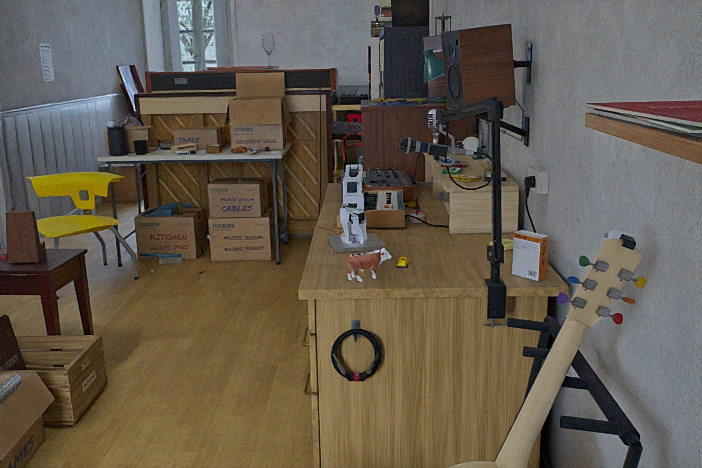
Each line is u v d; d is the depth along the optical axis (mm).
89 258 4903
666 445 1314
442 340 1967
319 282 1920
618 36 1532
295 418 2683
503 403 2011
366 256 1917
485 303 1937
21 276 2964
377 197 2787
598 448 1707
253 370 3101
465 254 2159
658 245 1337
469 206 2384
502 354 1974
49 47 5786
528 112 2389
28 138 5377
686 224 1218
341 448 2055
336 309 1949
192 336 3493
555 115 2050
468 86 2264
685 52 1213
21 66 5313
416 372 1992
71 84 6212
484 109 1842
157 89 4961
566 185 1947
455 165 2751
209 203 4701
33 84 5501
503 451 1376
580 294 1281
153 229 4793
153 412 2750
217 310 3845
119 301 4019
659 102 888
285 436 2558
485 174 2492
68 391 2609
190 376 3055
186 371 3104
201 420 2682
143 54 8244
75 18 6319
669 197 1285
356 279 1939
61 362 2947
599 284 1269
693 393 1201
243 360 3205
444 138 3370
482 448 2048
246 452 2459
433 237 2366
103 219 4296
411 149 2196
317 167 5158
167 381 3012
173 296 4086
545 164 2172
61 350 3060
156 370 3120
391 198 2697
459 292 1857
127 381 3019
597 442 1713
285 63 8260
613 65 1565
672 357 1282
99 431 2617
